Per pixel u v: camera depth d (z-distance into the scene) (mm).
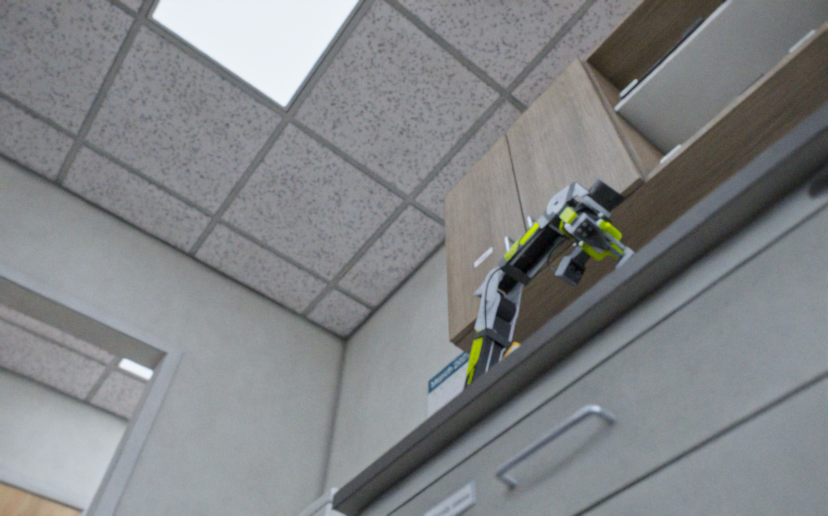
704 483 575
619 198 1159
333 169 2613
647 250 739
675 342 685
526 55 2312
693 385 638
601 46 1812
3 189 2499
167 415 2334
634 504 624
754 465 546
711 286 689
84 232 2618
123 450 2137
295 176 2635
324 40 2290
